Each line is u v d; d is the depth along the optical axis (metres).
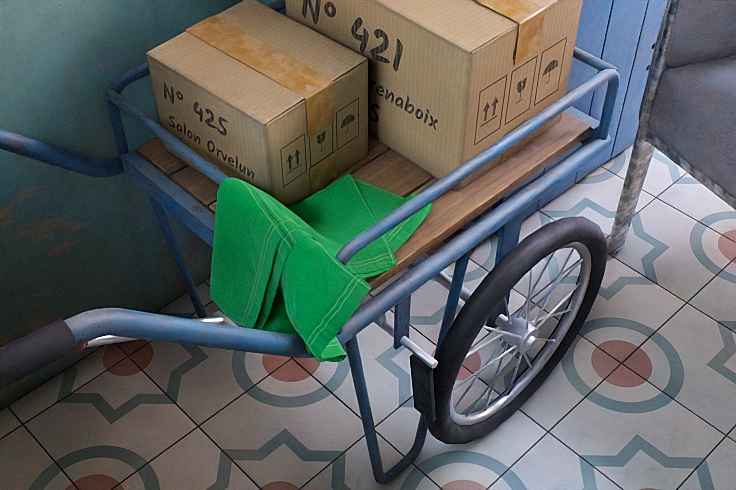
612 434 1.545
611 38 1.724
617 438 1.540
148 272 1.659
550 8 1.189
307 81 1.171
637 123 2.002
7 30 1.228
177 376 1.627
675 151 1.571
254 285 1.154
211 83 1.170
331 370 1.635
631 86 1.887
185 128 1.255
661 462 1.509
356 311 1.146
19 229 1.410
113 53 1.364
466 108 1.171
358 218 1.227
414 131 1.272
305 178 1.231
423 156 1.284
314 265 1.050
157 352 1.663
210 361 1.649
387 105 1.287
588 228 1.368
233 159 1.211
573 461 1.510
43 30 1.265
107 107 1.281
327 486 1.478
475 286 1.772
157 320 0.871
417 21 1.159
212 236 1.231
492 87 1.188
